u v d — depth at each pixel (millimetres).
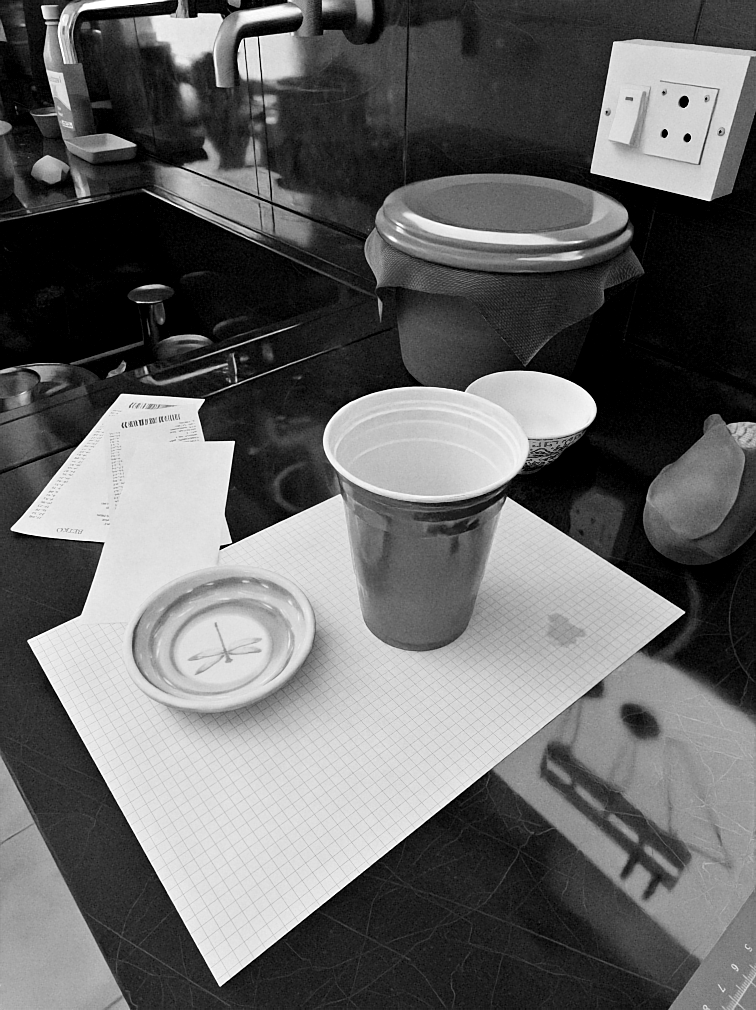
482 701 359
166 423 560
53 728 347
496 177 606
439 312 540
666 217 600
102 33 1195
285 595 391
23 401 966
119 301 1130
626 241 516
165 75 1100
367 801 317
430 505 303
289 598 388
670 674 373
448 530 318
